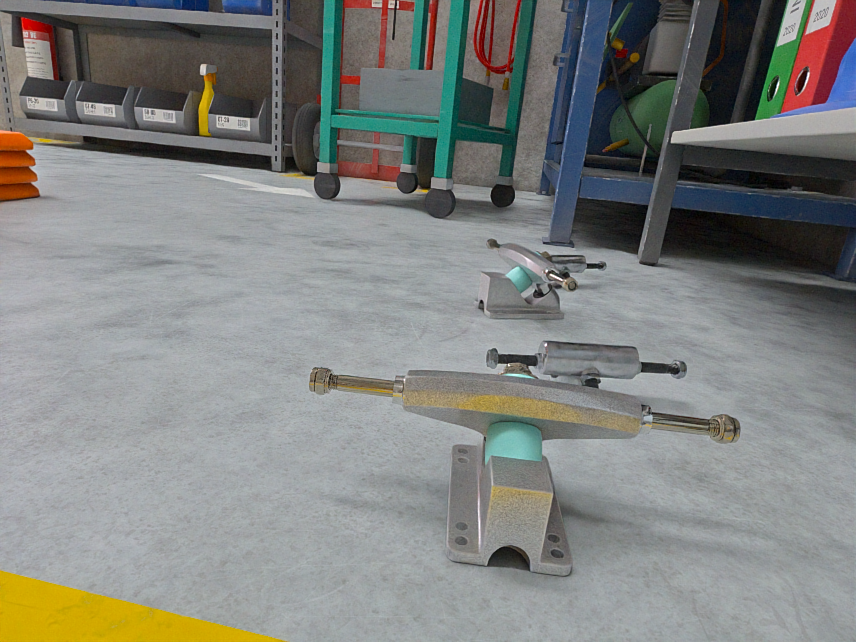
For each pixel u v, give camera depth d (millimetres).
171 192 1256
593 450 330
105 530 229
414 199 1613
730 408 407
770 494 302
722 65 1384
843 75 525
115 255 664
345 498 264
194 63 2460
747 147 749
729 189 999
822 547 263
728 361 507
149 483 261
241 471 277
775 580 239
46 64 2469
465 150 2355
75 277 564
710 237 1409
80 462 272
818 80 635
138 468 271
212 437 304
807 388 460
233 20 1948
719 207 979
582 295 694
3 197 942
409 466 295
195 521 240
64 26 2430
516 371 262
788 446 358
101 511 240
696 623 212
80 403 325
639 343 532
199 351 415
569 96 1472
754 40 956
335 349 444
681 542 257
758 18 949
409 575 221
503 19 2178
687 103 853
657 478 307
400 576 221
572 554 242
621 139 1246
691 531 265
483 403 242
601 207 1957
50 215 863
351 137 2429
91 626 186
